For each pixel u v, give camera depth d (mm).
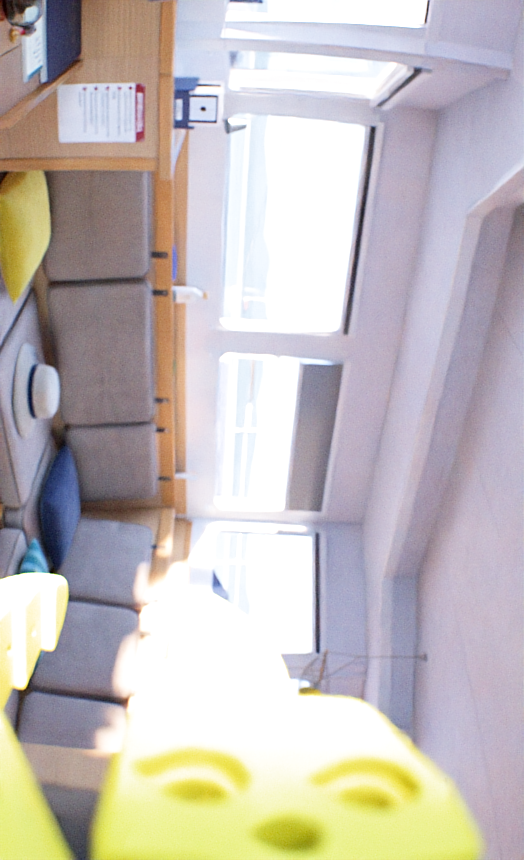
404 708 3151
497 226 2249
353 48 1722
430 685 2922
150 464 3255
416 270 2827
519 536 2132
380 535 3315
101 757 1946
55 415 3105
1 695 92
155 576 3177
